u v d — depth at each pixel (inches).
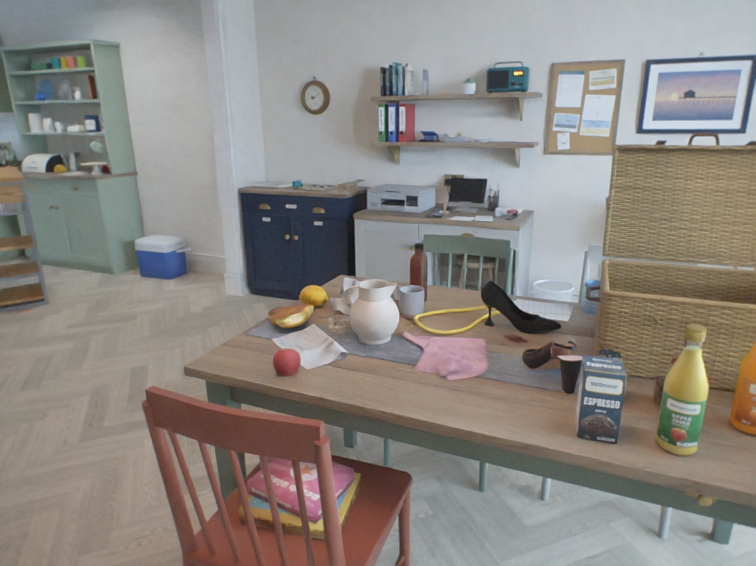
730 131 118.82
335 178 162.88
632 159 61.23
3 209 208.55
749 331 46.48
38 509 76.61
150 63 179.22
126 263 195.08
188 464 86.17
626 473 38.66
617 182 61.88
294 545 46.56
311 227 151.27
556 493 78.58
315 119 160.18
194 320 147.48
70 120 200.68
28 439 93.44
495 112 138.76
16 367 120.72
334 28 150.08
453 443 46.96
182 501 43.97
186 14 168.34
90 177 179.85
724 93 117.74
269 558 45.22
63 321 147.91
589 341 59.38
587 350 57.13
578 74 128.17
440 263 154.35
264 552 45.85
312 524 46.82
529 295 147.66
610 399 39.95
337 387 49.97
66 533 72.11
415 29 141.20
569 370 46.92
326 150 161.52
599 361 41.49
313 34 153.09
